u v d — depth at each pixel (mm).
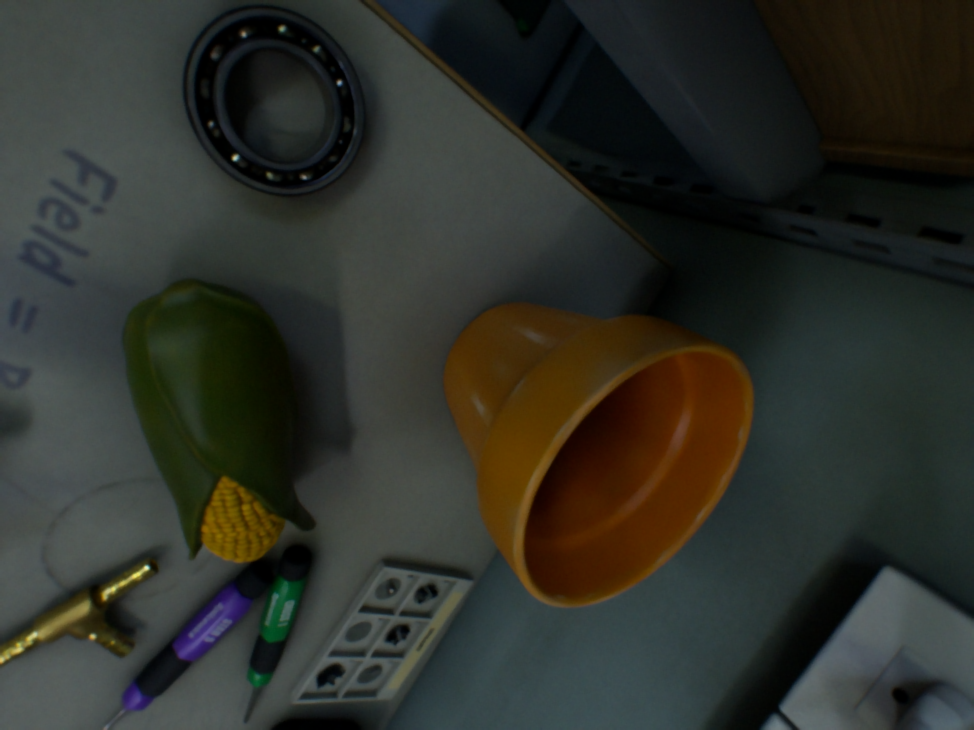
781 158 296
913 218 277
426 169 259
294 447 286
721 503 314
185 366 187
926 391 260
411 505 348
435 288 289
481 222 286
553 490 308
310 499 306
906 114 251
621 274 355
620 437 315
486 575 430
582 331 223
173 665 285
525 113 588
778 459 299
